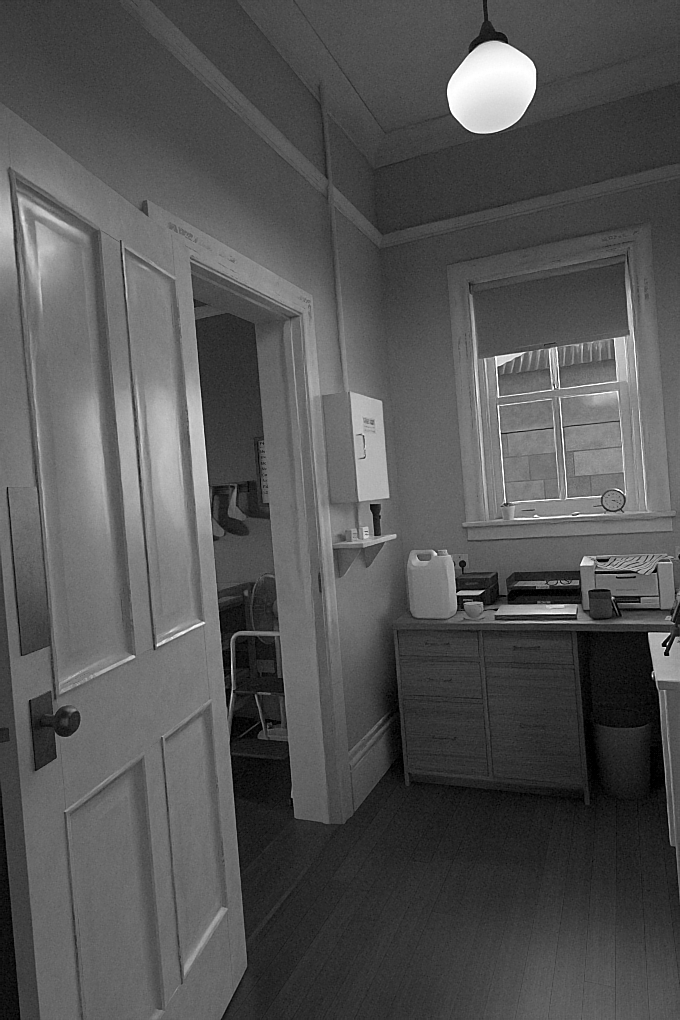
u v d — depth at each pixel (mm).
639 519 3169
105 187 1452
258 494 3986
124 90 1739
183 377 1752
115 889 1306
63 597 1219
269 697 4015
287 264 2564
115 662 1353
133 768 1409
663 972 1748
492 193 3386
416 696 2930
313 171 2796
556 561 3341
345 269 3134
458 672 2850
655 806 2612
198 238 1978
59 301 1270
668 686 1833
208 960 1654
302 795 2723
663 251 3092
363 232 3391
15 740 1068
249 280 2253
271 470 2714
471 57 1897
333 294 2975
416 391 3589
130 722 1392
